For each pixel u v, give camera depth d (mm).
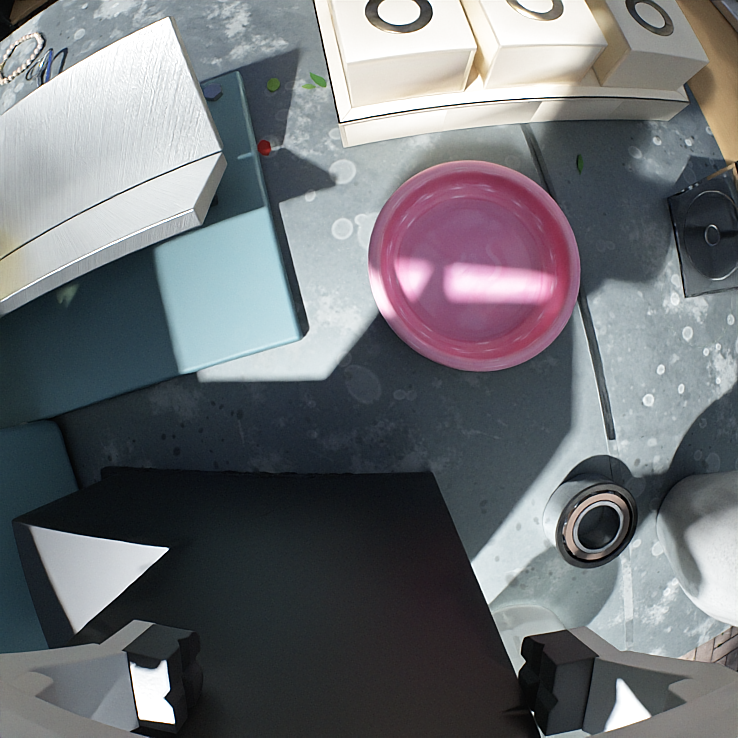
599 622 262
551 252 234
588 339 251
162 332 240
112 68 146
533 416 254
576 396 253
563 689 60
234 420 255
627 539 234
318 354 252
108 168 184
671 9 166
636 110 227
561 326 221
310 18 239
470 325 242
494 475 256
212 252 237
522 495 256
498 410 254
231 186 235
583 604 261
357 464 256
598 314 250
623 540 236
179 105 171
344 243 249
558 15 168
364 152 245
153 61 151
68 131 161
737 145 241
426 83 200
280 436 255
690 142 242
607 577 260
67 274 146
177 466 256
